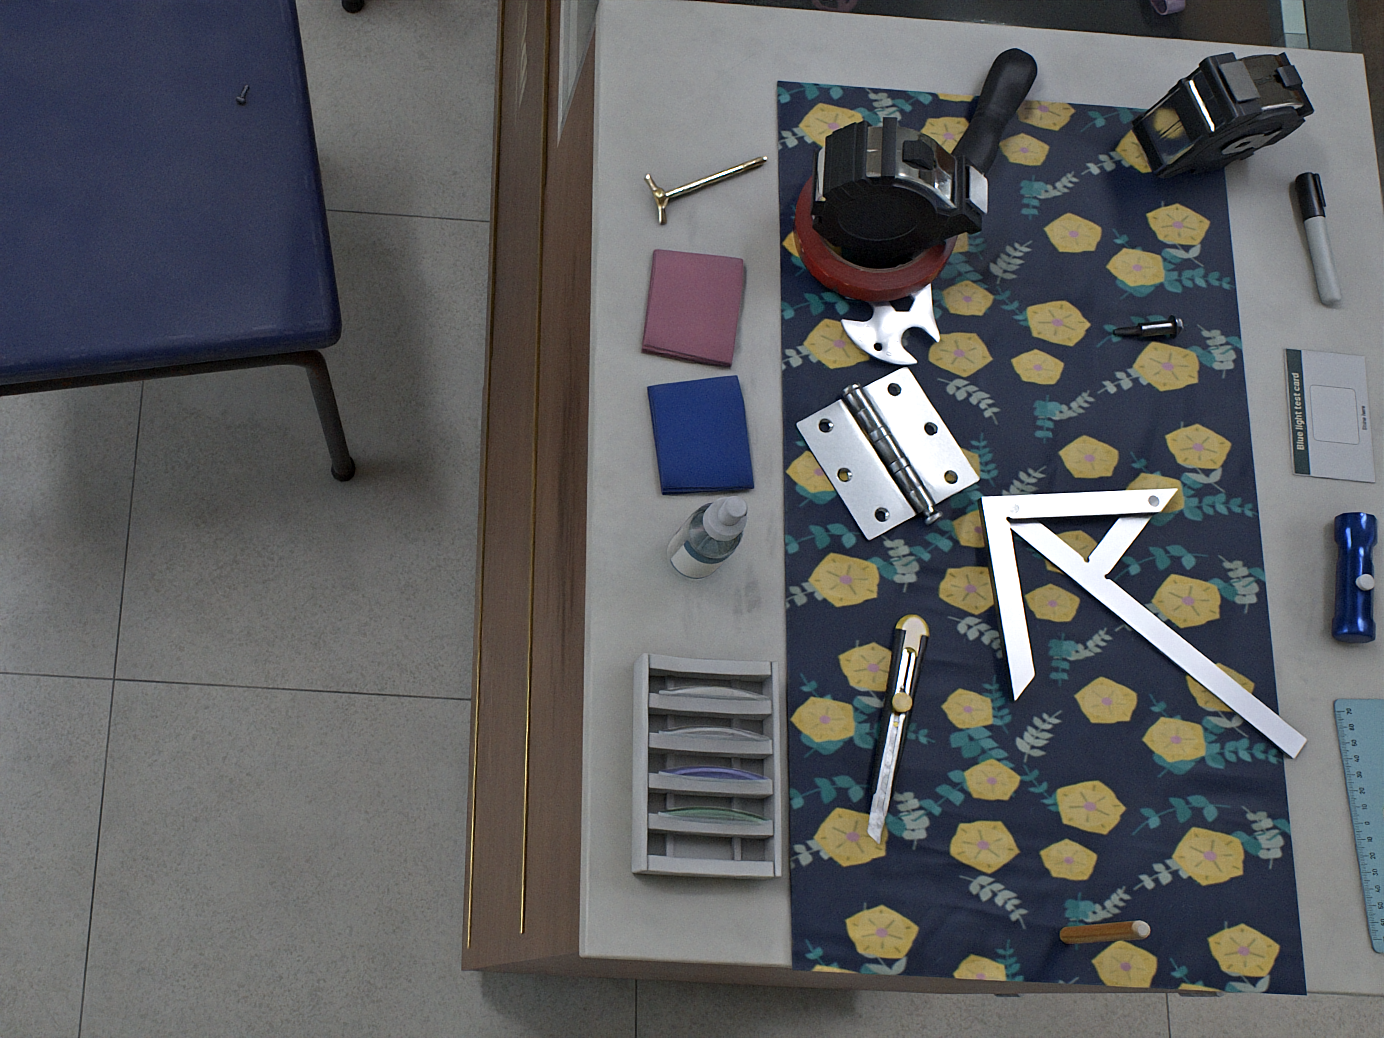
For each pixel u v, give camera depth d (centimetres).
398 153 215.9
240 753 193.2
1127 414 114.1
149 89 167.3
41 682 193.9
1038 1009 191.1
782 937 103.0
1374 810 107.5
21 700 193.2
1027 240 117.3
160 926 187.3
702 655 107.6
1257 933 104.8
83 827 189.7
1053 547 110.6
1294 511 113.1
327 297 162.5
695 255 114.5
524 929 131.9
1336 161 120.9
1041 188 118.5
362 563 200.4
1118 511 110.8
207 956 186.7
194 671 195.5
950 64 121.0
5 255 161.3
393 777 193.6
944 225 109.5
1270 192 119.8
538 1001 187.7
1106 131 120.1
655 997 188.7
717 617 108.3
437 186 215.0
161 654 195.8
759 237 116.1
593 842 103.8
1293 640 110.5
